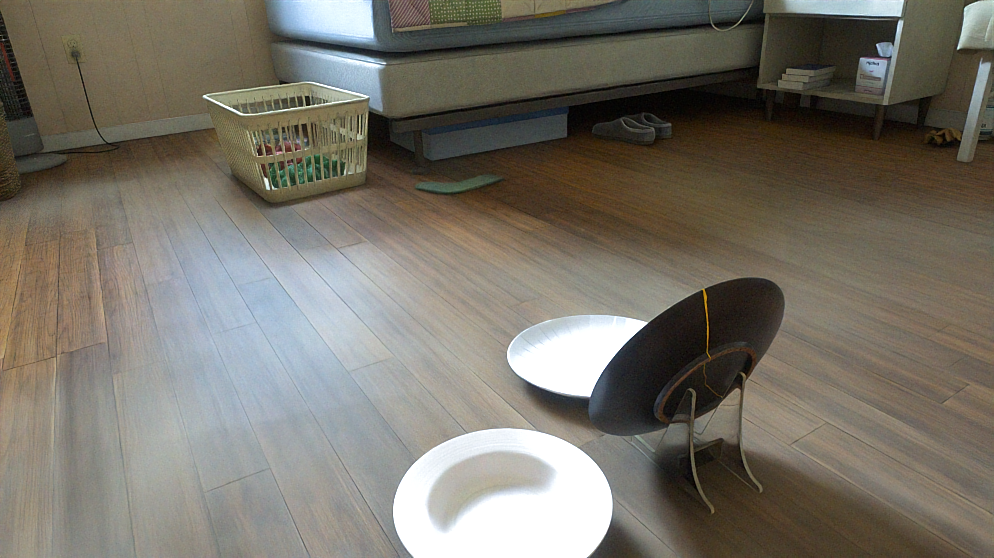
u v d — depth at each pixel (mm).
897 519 709
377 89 1940
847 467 788
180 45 2822
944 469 776
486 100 2066
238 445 877
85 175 2291
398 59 1908
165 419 937
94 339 1168
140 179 2202
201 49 2872
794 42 2613
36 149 2423
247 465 839
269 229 1674
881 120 2250
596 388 706
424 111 1969
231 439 889
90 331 1197
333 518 749
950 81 2353
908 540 682
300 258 1483
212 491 797
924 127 2436
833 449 819
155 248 1584
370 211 1772
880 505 729
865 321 1113
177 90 2877
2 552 716
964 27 1853
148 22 2729
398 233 1606
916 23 2119
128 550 714
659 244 1471
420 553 642
